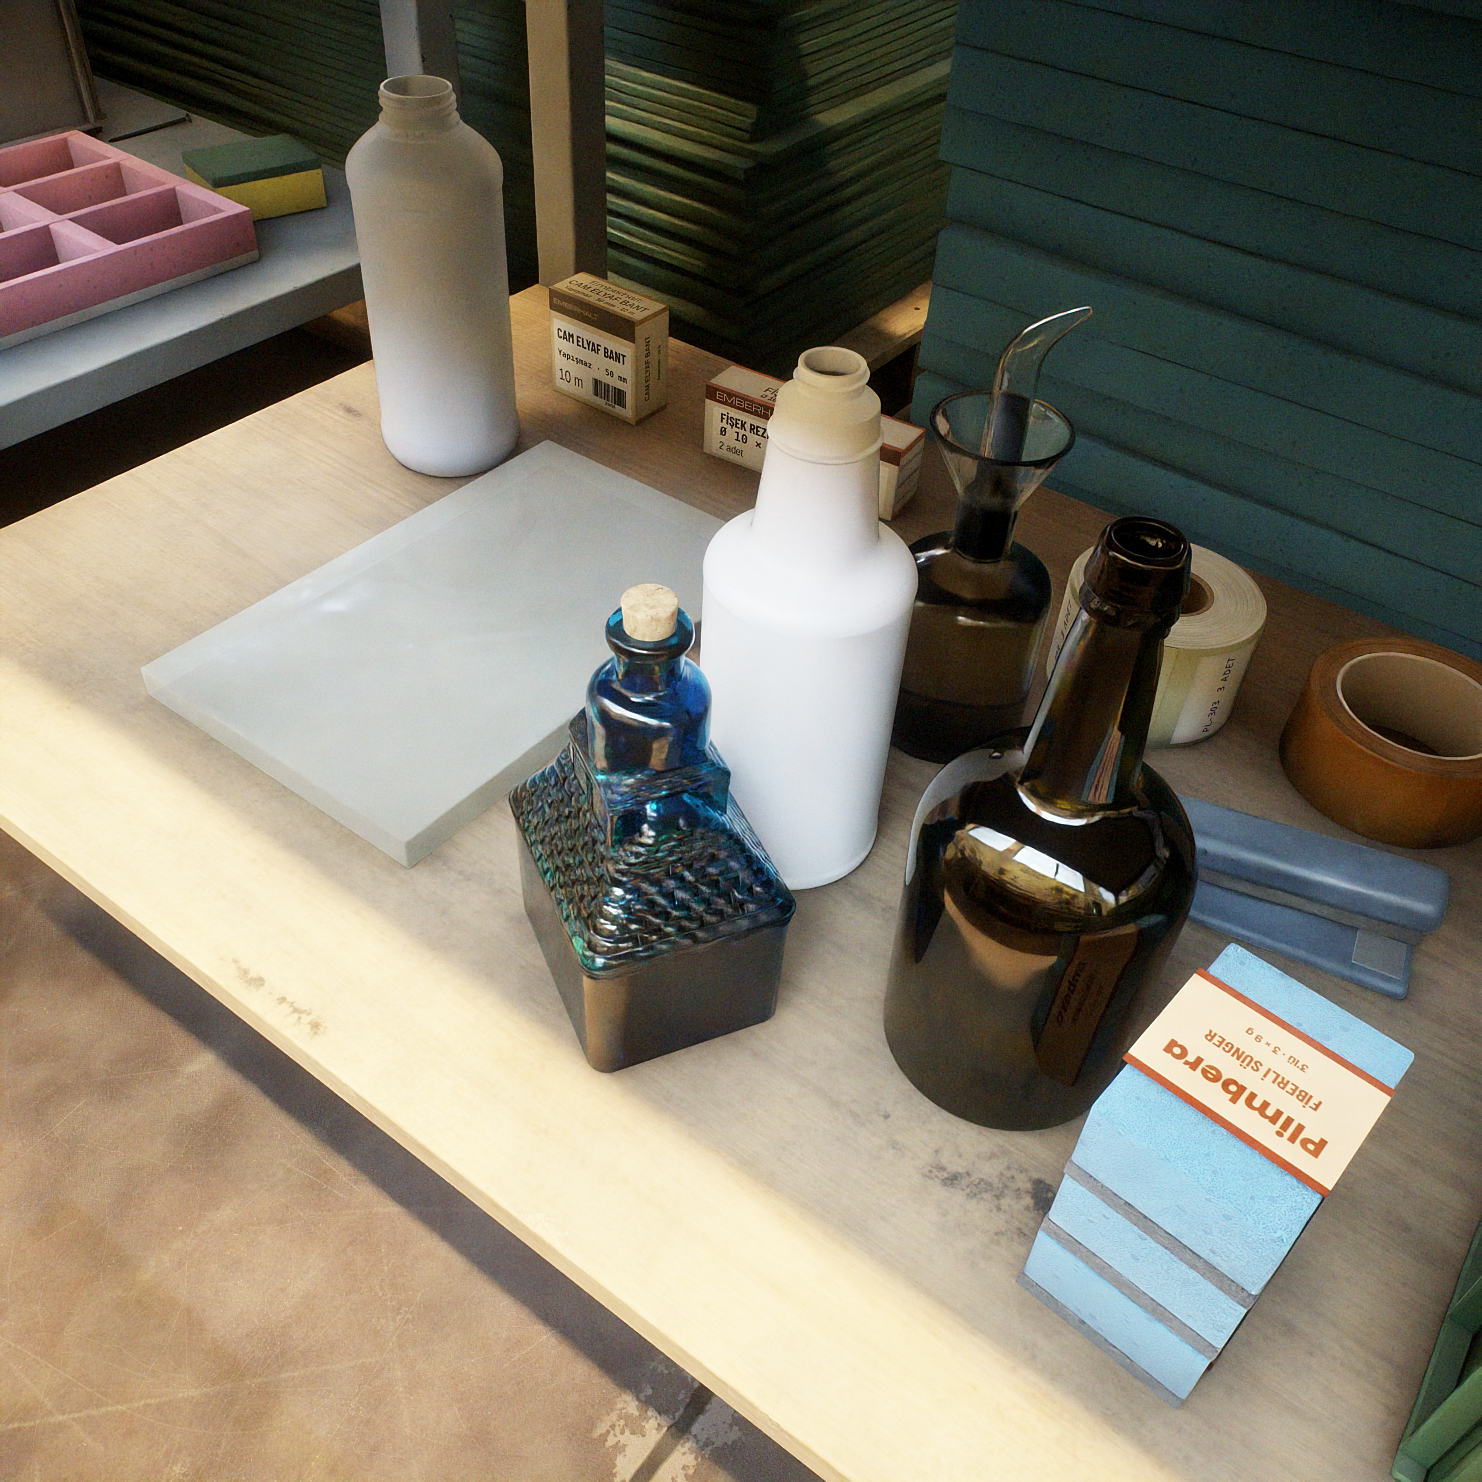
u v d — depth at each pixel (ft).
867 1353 1.541
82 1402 2.201
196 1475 2.131
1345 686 2.313
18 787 2.115
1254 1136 1.331
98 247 3.171
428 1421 2.209
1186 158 2.929
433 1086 1.764
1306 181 2.814
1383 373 2.885
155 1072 2.655
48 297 3.081
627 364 2.936
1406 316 2.824
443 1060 1.794
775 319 3.985
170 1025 2.736
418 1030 1.826
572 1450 2.188
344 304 3.510
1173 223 3.030
